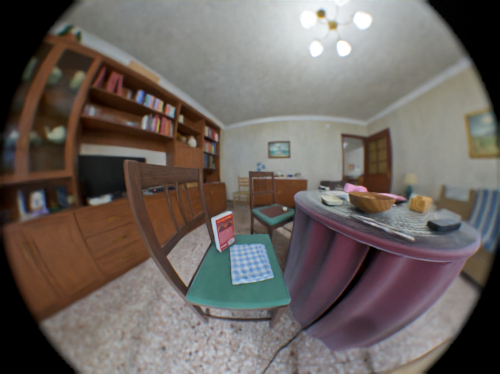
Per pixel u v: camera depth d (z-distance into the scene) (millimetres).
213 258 365
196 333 165
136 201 140
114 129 374
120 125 379
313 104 1437
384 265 66
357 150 3373
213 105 1598
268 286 237
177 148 1047
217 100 1464
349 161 4153
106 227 268
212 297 189
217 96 1354
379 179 1158
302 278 299
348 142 2900
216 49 510
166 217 828
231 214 474
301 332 174
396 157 758
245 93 1343
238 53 597
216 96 1350
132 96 448
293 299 319
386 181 971
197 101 1383
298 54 543
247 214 1974
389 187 897
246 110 1884
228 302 180
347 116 1458
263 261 352
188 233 1158
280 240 1082
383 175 1045
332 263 184
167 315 203
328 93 1040
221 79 985
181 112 1141
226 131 2678
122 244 356
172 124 939
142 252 501
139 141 705
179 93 1039
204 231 1270
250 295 207
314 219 283
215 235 414
